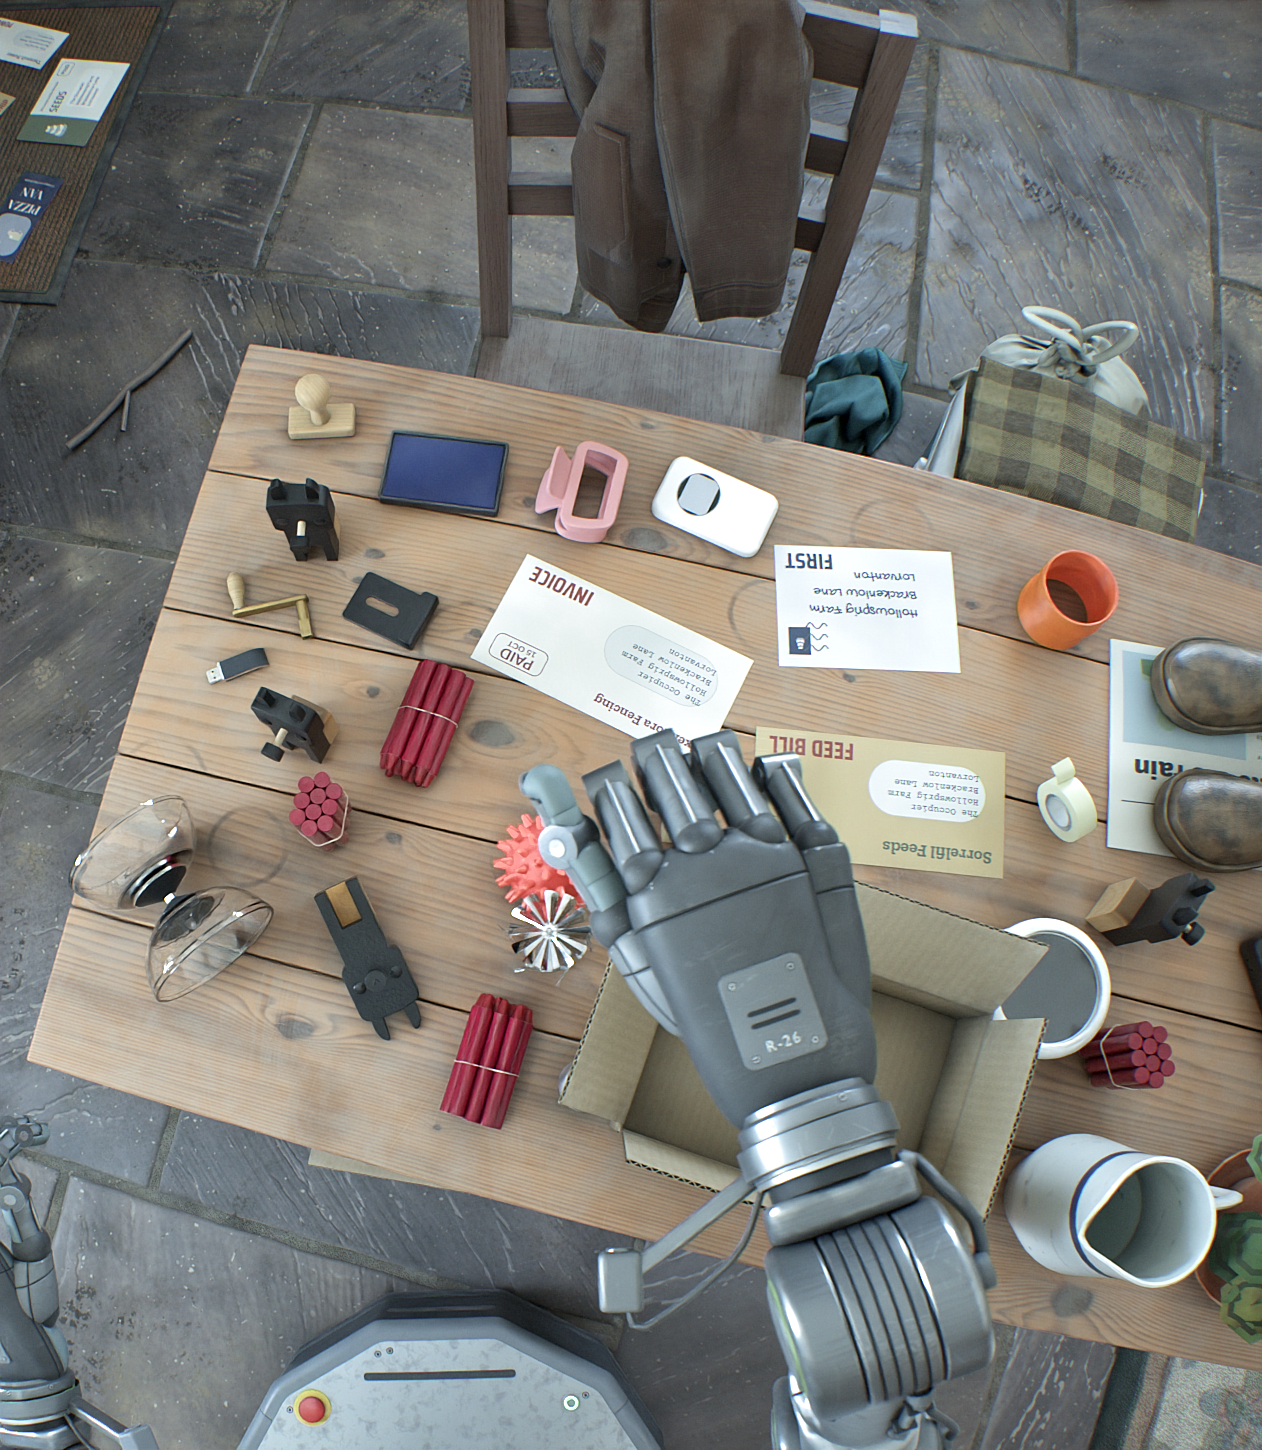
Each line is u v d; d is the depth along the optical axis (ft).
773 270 3.636
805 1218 1.405
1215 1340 2.684
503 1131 3.098
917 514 3.220
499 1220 5.405
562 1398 4.430
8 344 6.705
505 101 3.421
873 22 2.825
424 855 3.262
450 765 3.297
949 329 5.845
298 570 3.471
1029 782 3.040
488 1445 4.438
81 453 6.472
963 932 2.552
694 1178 2.511
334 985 3.236
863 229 6.023
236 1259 5.552
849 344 5.916
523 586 3.355
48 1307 2.481
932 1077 2.935
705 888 1.476
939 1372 1.282
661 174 3.302
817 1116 1.409
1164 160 5.828
